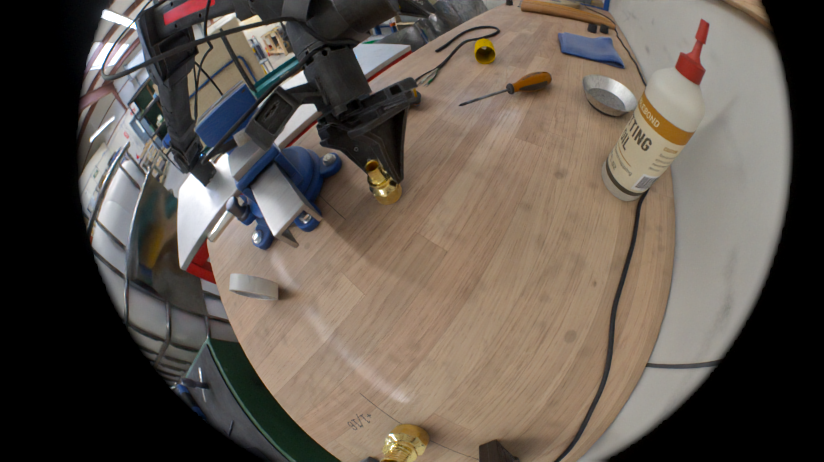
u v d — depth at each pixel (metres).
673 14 0.175
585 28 0.569
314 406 0.070
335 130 0.216
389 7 0.147
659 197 0.162
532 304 0.136
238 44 1.475
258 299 0.152
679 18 0.156
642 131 0.130
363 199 0.239
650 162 0.129
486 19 0.680
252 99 0.219
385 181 0.209
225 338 0.337
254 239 0.189
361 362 0.115
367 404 0.082
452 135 0.289
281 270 0.181
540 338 0.113
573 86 0.331
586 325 0.108
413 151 0.280
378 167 0.198
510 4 0.841
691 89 0.076
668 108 0.096
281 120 0.132
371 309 0.152
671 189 0.161
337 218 0.225
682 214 0.128
